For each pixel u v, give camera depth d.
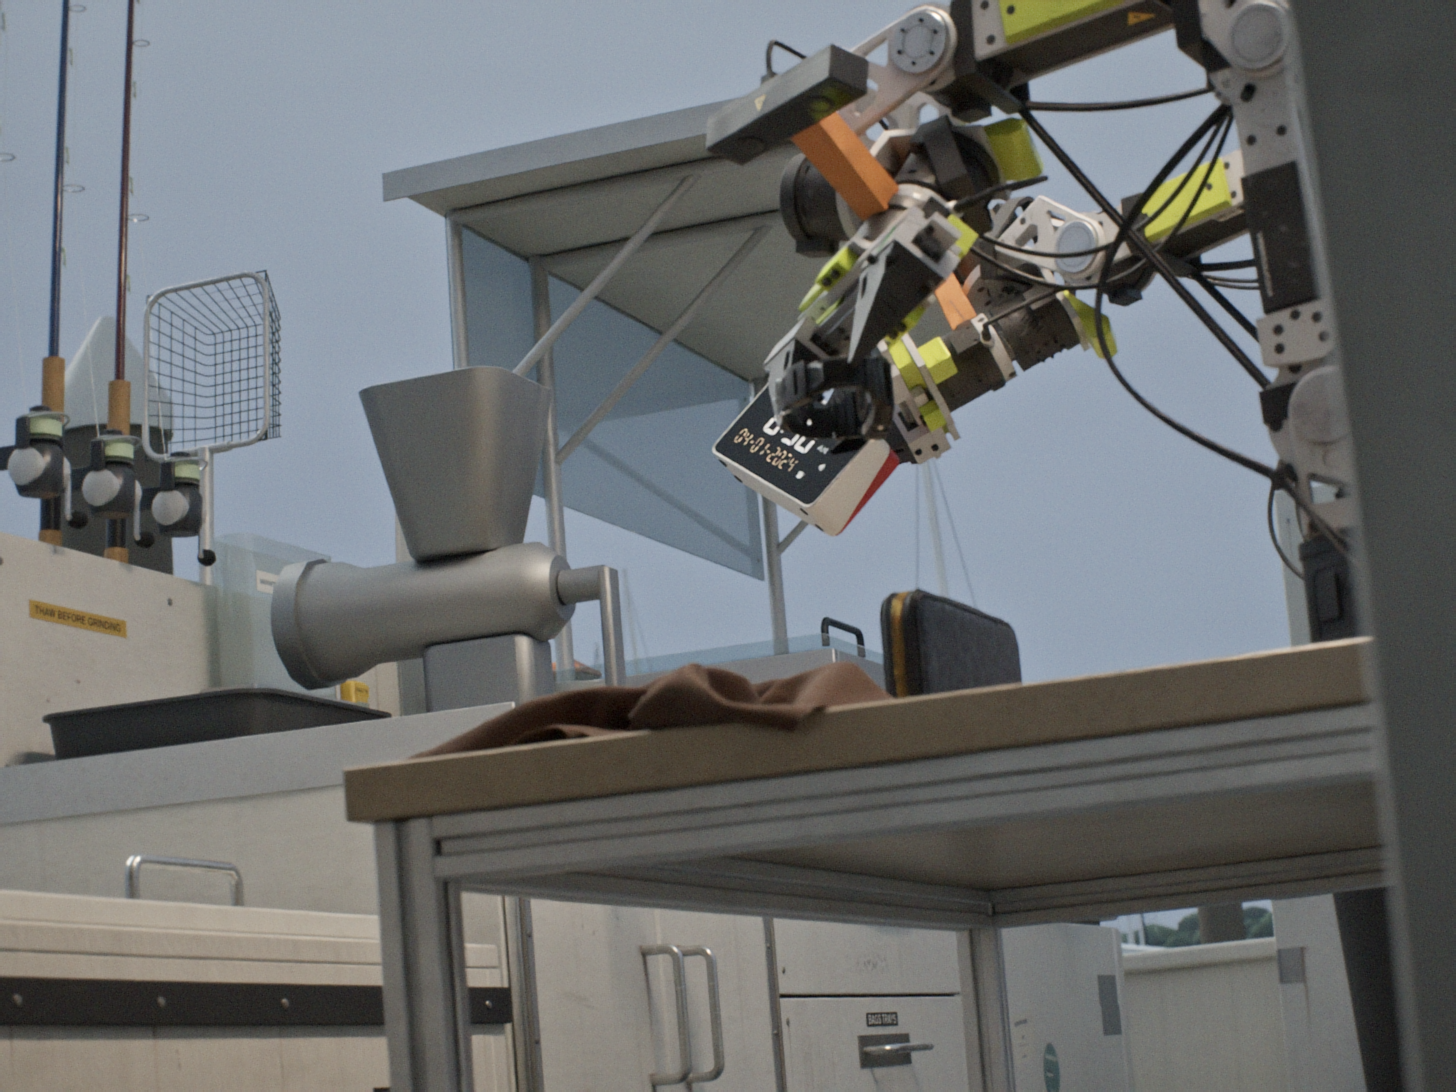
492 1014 2.253
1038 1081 3.727
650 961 2.581
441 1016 1.395
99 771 2.509
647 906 1.733
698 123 3.385
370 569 2.610
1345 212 0.518
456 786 1.400
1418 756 0.498
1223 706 1.272
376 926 2.161
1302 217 1.595
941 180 1.749
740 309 4.244
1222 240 2.166
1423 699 0.499
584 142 3.438
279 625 2.593
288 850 2.428
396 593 2.570
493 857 1.398
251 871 2.439
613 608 2.530
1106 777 1.304
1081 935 4.041
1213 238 2.161
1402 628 0.503
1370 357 0.512
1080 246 2.178
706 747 1.357
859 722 1.332
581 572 2.540
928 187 1.754
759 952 2.841
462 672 2.550
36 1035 1.684
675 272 4.025
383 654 2.595
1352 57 0.522
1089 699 1.295
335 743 2.424
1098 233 2.171
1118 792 1.293
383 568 2.602
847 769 1.341
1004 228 2.277
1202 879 2.323
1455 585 0.500
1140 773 1.298
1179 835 1.960
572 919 2.437
